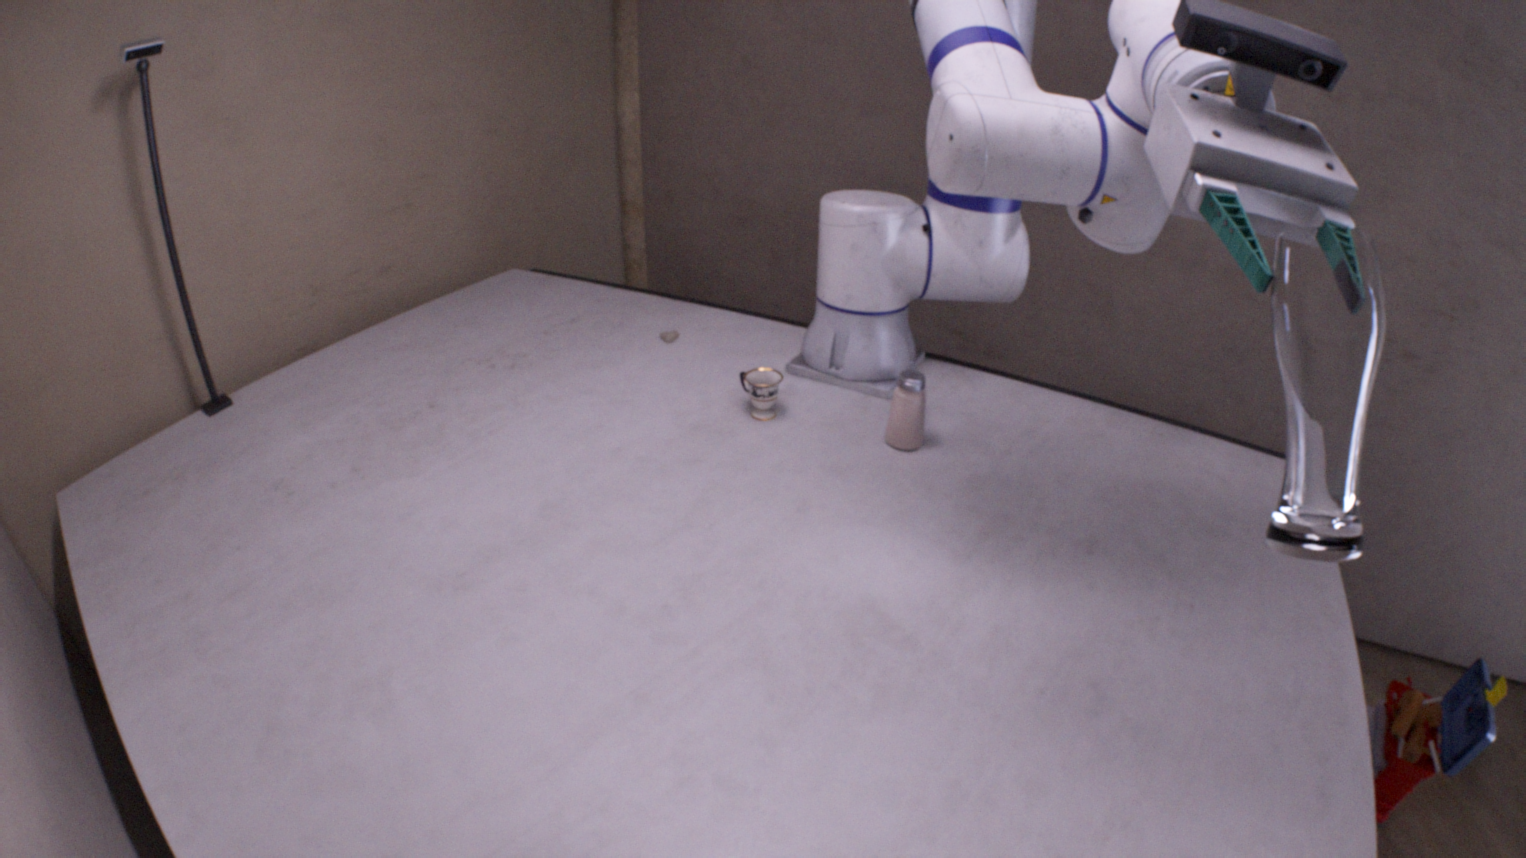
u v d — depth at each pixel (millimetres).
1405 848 847
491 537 768
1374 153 1004
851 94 1652
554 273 1683
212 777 429
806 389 1101
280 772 454
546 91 1750
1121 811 445
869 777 502
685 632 649
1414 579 1298
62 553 828
